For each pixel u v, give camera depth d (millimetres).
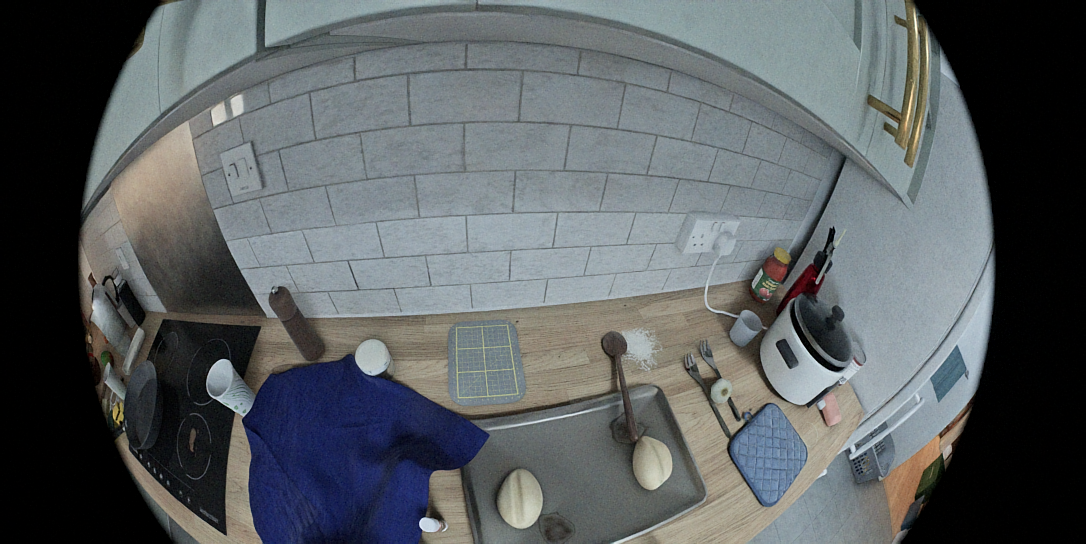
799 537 570
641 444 385
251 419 297
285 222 385
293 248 420
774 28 66
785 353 424
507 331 575
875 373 375
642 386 483
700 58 94
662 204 529
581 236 542
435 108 348
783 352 428
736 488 327
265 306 482
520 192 460
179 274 340
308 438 327
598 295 661
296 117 290
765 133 454
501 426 426
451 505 316
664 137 438
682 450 393
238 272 408
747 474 337
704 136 445
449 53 303
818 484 796
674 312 653
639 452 376
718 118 424
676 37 72
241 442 269
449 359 511
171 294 355
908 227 287
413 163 391
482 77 335
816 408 422
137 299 280
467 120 370
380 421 398
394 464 296
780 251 628
